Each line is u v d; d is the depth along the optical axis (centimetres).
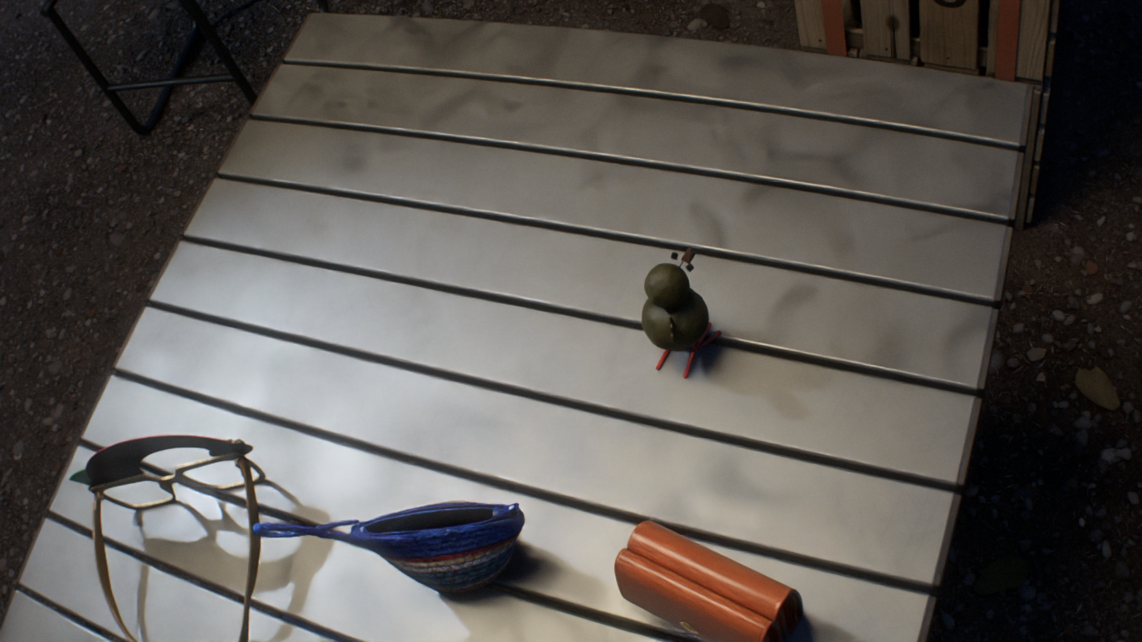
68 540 83.7
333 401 83.9
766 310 78.8
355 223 92.0
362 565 76.6
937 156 81.6
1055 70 169.6
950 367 73.3
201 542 80.6
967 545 137.8
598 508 75.1
